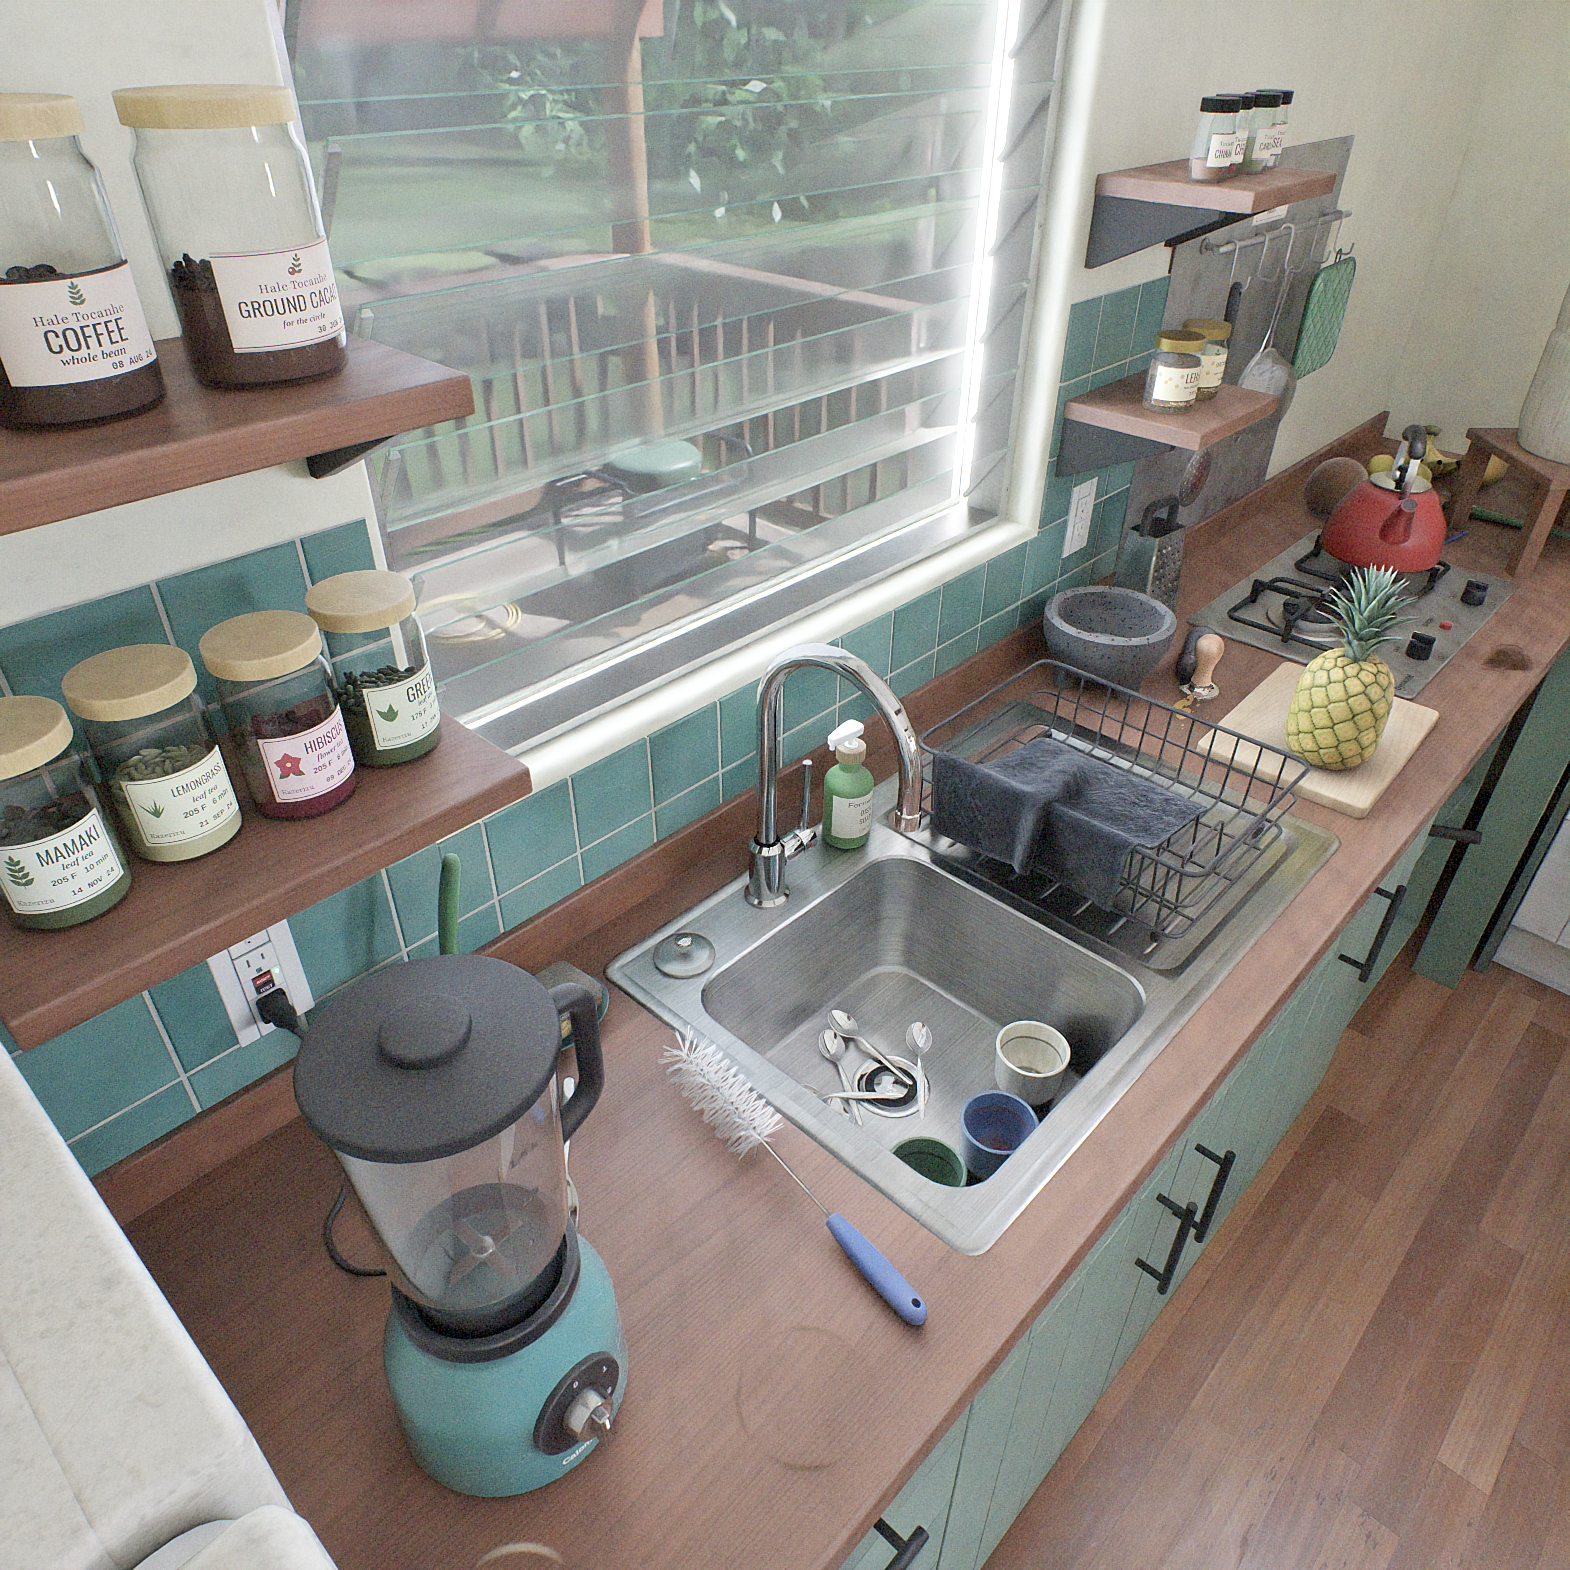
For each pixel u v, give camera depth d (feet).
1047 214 4.731
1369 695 4.624
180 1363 1.035
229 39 2.240
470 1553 2.496
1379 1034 7.674
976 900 4.356
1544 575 6.752
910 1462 2.677
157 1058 3.049
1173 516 5.771
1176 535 5.733
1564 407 6.377
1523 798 7.137
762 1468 2.644
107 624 2.504
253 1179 3.273
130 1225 3.149
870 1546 3.071
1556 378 6.388
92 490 1.768
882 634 4.819
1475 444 7.042
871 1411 2.752
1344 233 6.777
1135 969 3.993
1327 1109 7.154
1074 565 5.894
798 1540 2.522
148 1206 3.180
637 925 4.172
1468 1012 7.845
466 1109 1.945
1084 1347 4.344
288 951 3.217
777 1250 3.101
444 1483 2.553
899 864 4.530
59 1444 0.977
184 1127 3.183
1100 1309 4.257
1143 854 3.932
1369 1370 5.799
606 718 3.991
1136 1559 5.092
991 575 5.299
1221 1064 3.652
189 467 1.859
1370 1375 5.778
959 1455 3.436
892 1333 2.912
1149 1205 4.117
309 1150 3.356
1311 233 6.368
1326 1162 6.829
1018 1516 5.231
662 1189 3.256
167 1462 0.965
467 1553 2.496
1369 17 5.859
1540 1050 7.568
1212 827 4.165
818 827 4.646
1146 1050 3.681
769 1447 2.683
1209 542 7.065
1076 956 4.109
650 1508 2.573
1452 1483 5.362
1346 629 4.580
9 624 2.367
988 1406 3.457
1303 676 4.832
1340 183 6.381
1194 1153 4.390
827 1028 4.505
